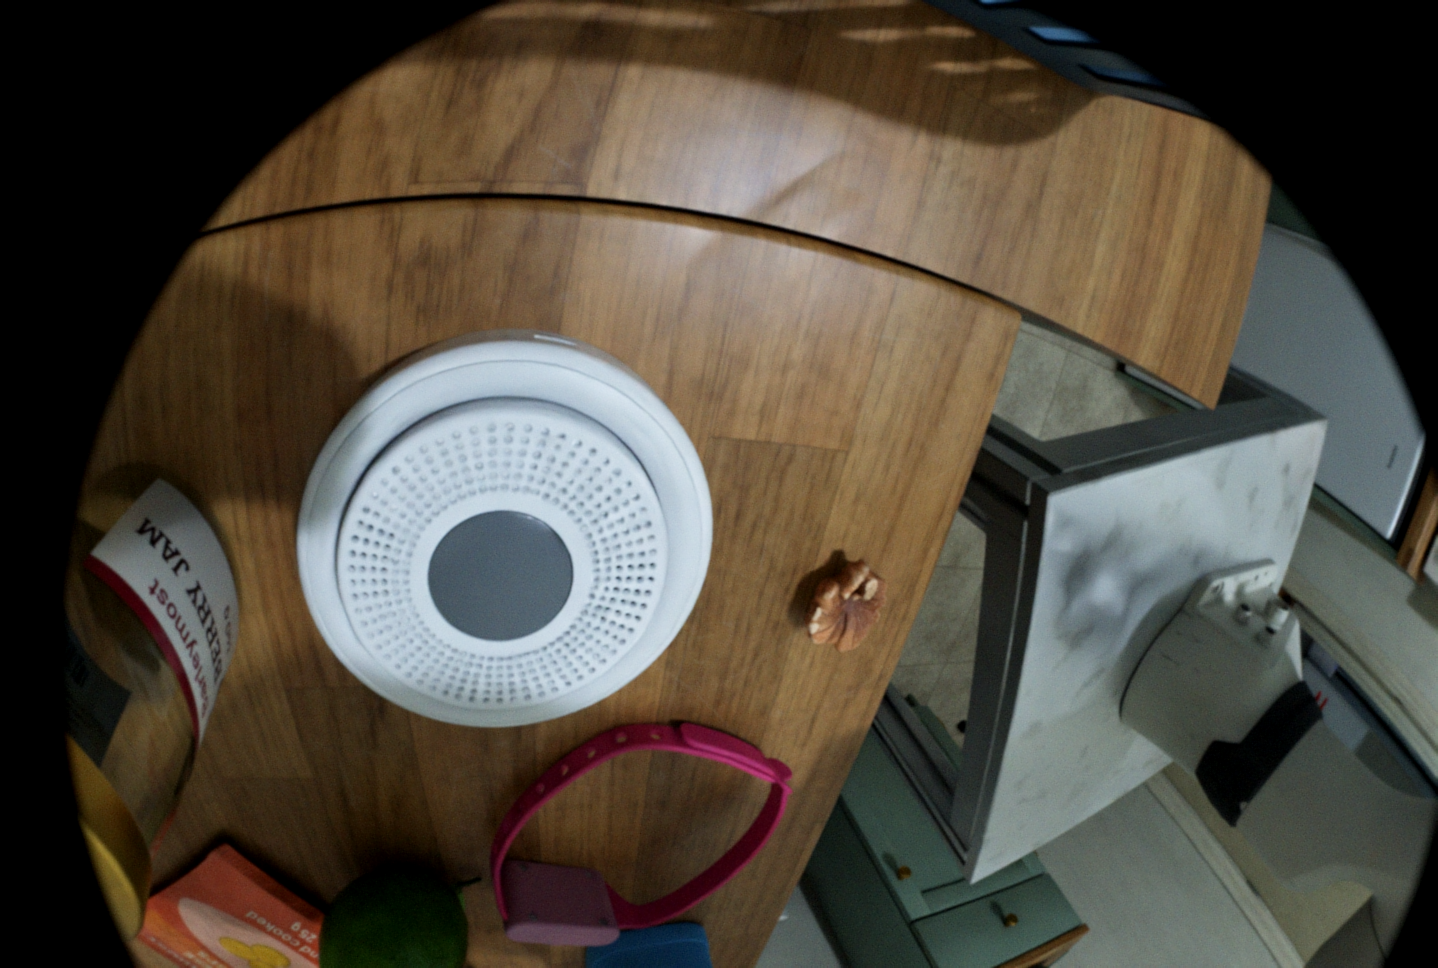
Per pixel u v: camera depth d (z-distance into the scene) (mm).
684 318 130
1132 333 171
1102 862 1748
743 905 305
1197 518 341
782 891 309
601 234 111
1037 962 1115
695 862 265
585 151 97
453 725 177
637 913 243
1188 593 392
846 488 175
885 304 143
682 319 130
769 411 153
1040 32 89
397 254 96
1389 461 644
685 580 151
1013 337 160
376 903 170
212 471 103
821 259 131
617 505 128
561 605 138
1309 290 710
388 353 109
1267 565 414
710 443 153
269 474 111
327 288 93
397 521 111
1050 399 1292
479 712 152
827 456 167
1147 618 386
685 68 89
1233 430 322
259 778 158
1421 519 592
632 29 78
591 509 126
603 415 120
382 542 112
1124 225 142
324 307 95
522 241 106
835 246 131
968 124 112
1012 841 530
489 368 104
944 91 105
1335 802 272
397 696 140
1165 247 150
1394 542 699
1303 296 730
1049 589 324
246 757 152
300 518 106
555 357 109
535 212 103
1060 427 1354
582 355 112
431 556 131
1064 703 407
